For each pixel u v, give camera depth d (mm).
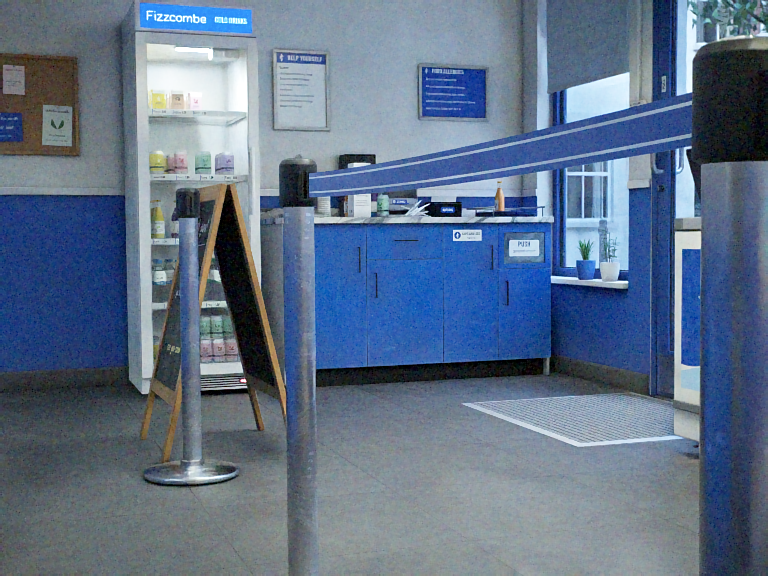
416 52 6374
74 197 5772
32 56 5654
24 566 2677
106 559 2726
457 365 6011
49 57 5682
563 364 6183
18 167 5673
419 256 5842
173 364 4036
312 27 6159
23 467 3819
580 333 6015
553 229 6490
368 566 2648
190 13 5306
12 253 5683
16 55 5628
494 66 6544
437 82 6422
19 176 5676
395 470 3714
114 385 5876
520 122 6619
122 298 5880
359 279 5735
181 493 3412
